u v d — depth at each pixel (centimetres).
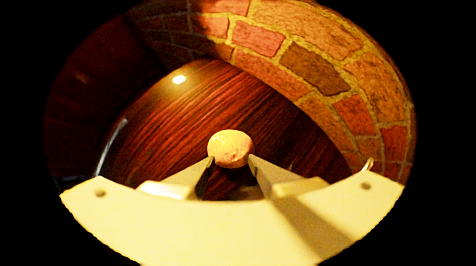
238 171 18.3
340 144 19.6
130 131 17.1
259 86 20.3
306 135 20.2
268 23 6.3
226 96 19.5
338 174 20.4
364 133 11.1
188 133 18.2
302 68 11.8
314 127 20.7
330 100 13.3
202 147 18.2
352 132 13.9
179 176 5.8
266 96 20.2
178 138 18.0
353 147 16.0
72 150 18.2
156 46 25.2
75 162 20.5
